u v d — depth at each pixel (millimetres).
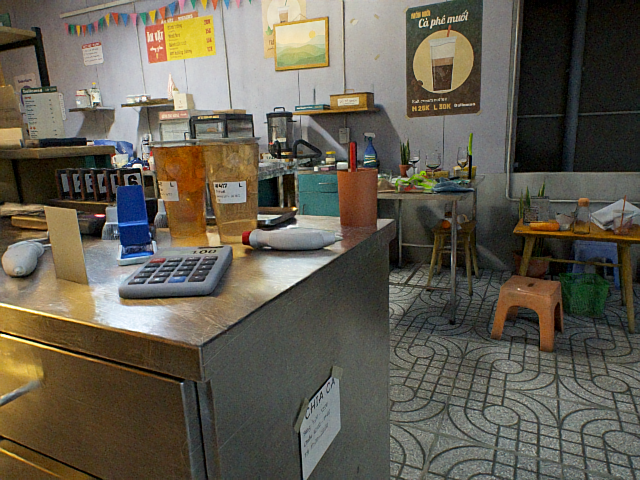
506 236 3364
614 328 2399
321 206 3463
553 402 1787
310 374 570
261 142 4110
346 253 627
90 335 419
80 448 479
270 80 3927
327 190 3412
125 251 620
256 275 536
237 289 490
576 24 3541
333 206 3418
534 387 1894
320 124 3815
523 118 3933
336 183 3366
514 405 1778
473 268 3339
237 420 431
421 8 3263
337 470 677
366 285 741
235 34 3975
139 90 4603
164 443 414
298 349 536
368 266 744
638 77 3520
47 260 647
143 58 4487
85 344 426
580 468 1441
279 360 497
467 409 1766
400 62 3414
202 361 364
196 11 4095
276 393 495
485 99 3216
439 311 2719
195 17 4114
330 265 580
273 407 491
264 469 483
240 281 516
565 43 3677
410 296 2983
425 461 1500
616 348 2188
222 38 4042
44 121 1148
